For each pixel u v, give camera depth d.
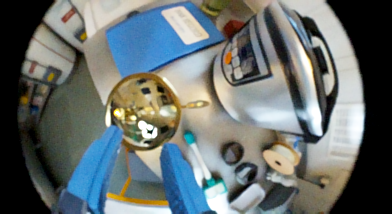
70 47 0.574
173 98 0.128
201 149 0.261
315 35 0.055
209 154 0.265
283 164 0.217
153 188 1.064
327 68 0.051
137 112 0.088
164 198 1.087
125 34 0.201
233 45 0.147
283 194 0.267
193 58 0.259
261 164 0.311
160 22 0.220
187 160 0.253
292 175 0.211
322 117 0.053
